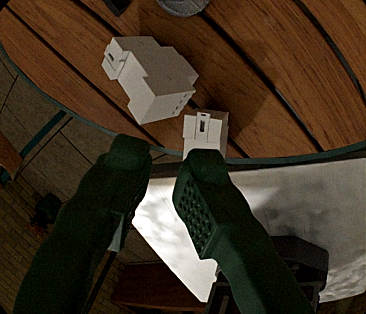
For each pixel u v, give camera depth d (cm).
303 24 21.6
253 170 36.5
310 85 25.6
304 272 41.0
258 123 30.7
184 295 191.0
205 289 69.3
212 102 30.7
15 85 143.7
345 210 36.0
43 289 5.7
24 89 143.7
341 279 49.9
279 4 21.1
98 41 29.2
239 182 38.6
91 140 155.2
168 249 58.5
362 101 24.3
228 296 42.1
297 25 21.9
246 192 39.5
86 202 8.9
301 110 27.9
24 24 29.6
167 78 23.7
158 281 221.4
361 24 18.5
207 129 26.3
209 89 29.7
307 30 21.9
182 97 24.4
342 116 26.5
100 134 149.5
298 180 35.1
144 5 24.9
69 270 6.6
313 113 27.6
